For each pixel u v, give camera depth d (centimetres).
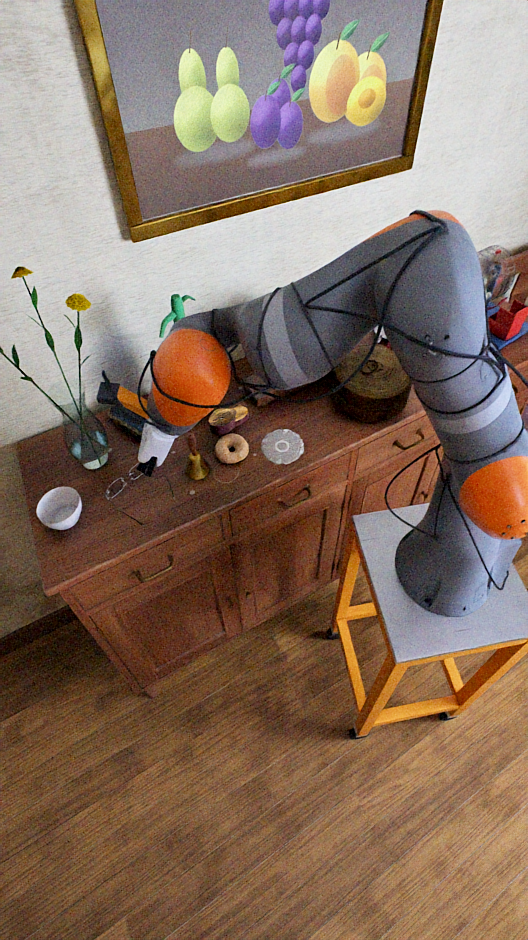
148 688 158.6
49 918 133.0
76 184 94.2
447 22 111.5
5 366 110.4
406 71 113.0
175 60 88.9
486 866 137.5
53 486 113.0
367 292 61.5
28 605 170.1
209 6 86.5
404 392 118.1
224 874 137.6
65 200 95.0
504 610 106.6
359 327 64.2
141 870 138.8
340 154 117.9
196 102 94.9
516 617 105.5
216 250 118.6
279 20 93.3
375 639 180.4
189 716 164.8
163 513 107.3
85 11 77.7
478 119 133.5
